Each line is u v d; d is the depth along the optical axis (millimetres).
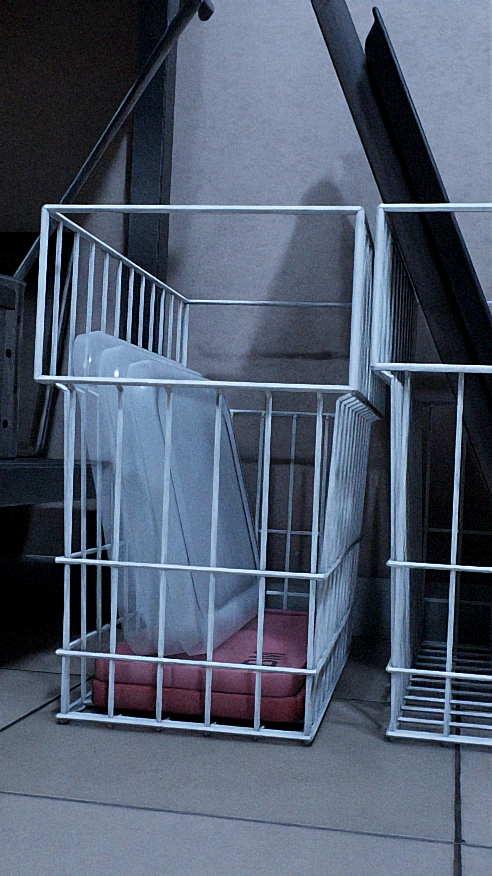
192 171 1326
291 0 1306
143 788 660
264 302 1228
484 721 873
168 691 820
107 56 1350
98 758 720
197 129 1326
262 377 1304
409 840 591
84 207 780
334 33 866
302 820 615
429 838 595
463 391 840
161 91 1240
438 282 845
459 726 831
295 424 1208
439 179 803
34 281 1344
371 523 1276
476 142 1260
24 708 847
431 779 706
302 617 1102
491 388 811
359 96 861
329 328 1289
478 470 1253
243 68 1316
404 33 1278
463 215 1261
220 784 675
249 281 1310
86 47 1356
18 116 1372
